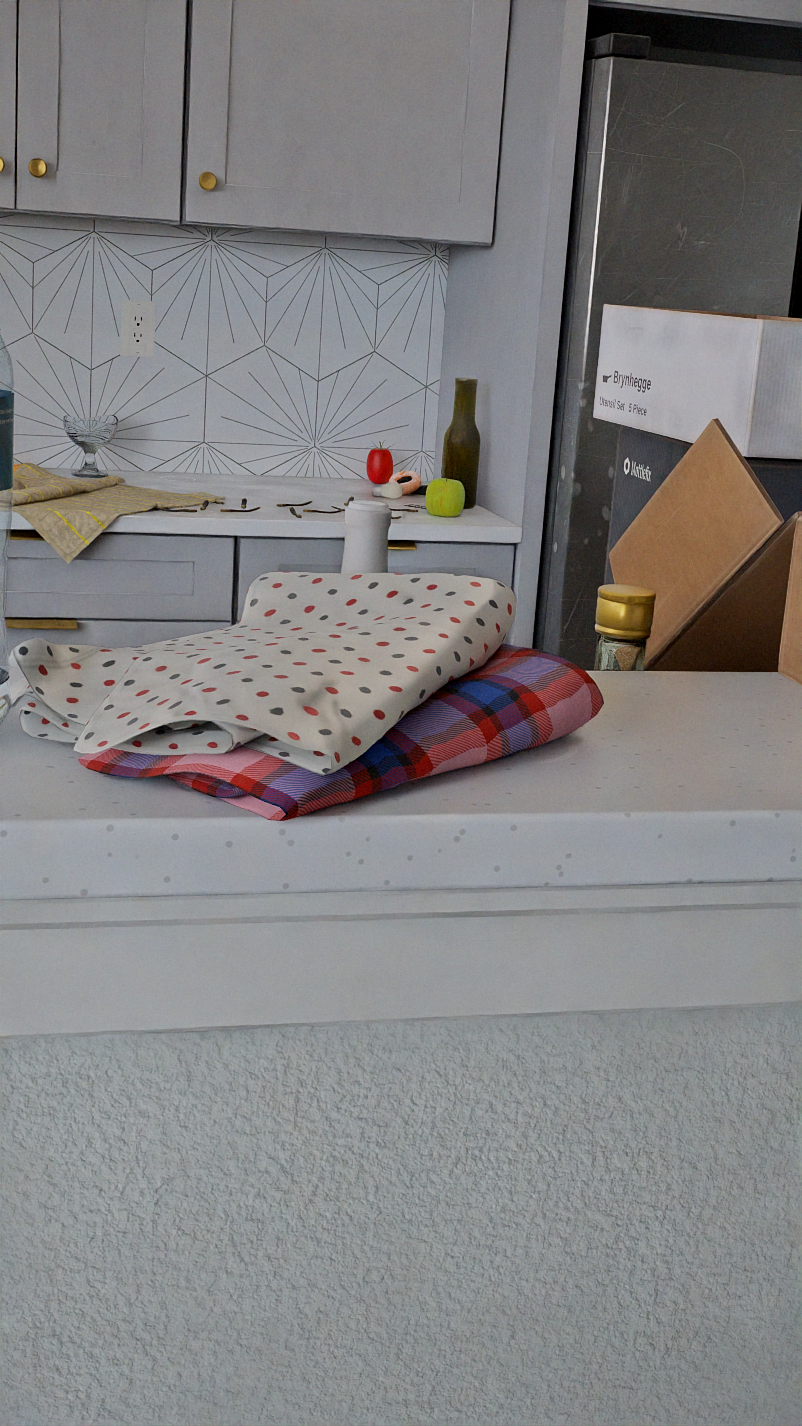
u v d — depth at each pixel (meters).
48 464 3.618
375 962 0.678
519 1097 0.729
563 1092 0.733
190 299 3.600
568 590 3.162
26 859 0.611
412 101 3.290
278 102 3.232
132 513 3.064
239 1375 0.731
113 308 3.568
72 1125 0.683
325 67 3.236
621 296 3.042
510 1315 0.756
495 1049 0.720
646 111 2.968
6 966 0.642
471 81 3.300
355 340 3.703
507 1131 0.732
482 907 0.670
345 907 0.656
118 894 0.623
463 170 3.340
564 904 0.678
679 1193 0.761
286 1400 0.740
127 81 3.160
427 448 3.803
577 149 3.084
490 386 3.420
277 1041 0.695
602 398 1.468
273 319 3.651
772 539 0.929
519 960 0.692
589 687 0.758
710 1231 0.770
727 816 0.674
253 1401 0.736
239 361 3.656
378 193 3.319
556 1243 0.752
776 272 3.099
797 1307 0.793
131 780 0.663
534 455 3.192
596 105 2.995
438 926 0.680
